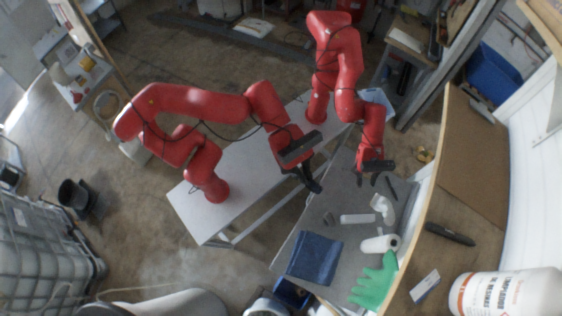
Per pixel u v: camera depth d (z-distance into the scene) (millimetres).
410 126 1958
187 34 2727
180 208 977
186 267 1557
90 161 1893
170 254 1590
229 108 504
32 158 1871
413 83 2140
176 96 532
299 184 1870
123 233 1624
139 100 477
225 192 1005
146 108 486
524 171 309
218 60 2464
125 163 1900
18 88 2586
